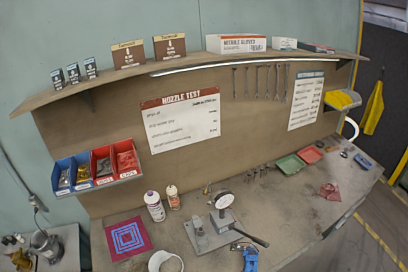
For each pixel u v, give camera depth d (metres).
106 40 0.665
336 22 1.004
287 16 0.876
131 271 0.834
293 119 1.311
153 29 0.716
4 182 0.737
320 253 1.533
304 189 1.196
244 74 0.974
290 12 0.866
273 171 1.375
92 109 0.751
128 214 1.152
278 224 1.013
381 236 1.419
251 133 1.222
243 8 0.784
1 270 0.656
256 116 1.162
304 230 0.945
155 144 1.000
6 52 0.473
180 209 1.175
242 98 1.052
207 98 0.970
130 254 0.918
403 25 2.976
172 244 0.975
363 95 2.307
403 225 1.388
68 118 0.749
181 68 0.675
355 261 1.317
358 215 1.767
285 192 1.201
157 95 0.869
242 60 0.742
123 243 0.976
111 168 0.836
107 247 0.947
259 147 1.325
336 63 1.196
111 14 0.612
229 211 1.119
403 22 2.921
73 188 0.725
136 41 0.612
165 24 0.721
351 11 0.988
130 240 0.994
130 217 1.133
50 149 0.778
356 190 1.090
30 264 0.750
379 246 1.332
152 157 1.040
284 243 0.905
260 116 1.174
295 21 0.909
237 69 0.943
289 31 0.937
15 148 0.697
